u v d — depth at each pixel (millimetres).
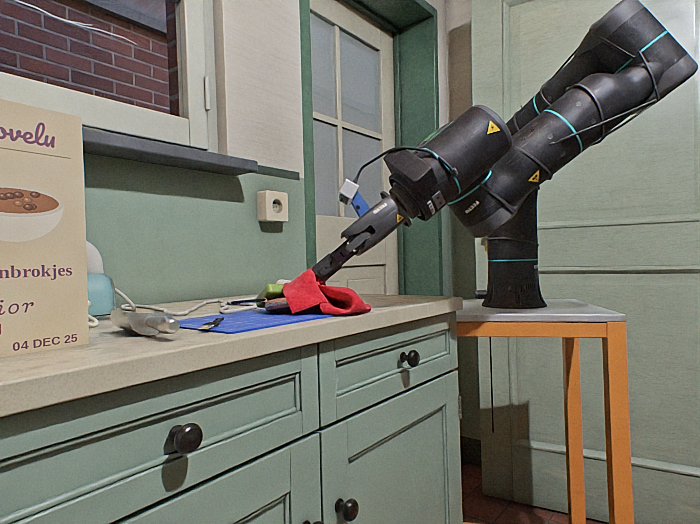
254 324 657
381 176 2185
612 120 847
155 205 1078
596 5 1690
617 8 852
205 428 554
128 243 1028
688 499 1589
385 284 2184
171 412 515
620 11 851
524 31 1801
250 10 1306
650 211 1627
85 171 964
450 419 1022
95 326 703
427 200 757
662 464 1620
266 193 1287
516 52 1818
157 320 561
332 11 1907
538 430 1801
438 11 2167
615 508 1043
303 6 1471
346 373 759
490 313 1104
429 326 958
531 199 1206
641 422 1647
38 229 517
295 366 659
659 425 1623
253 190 1301
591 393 1715
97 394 454
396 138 2246
